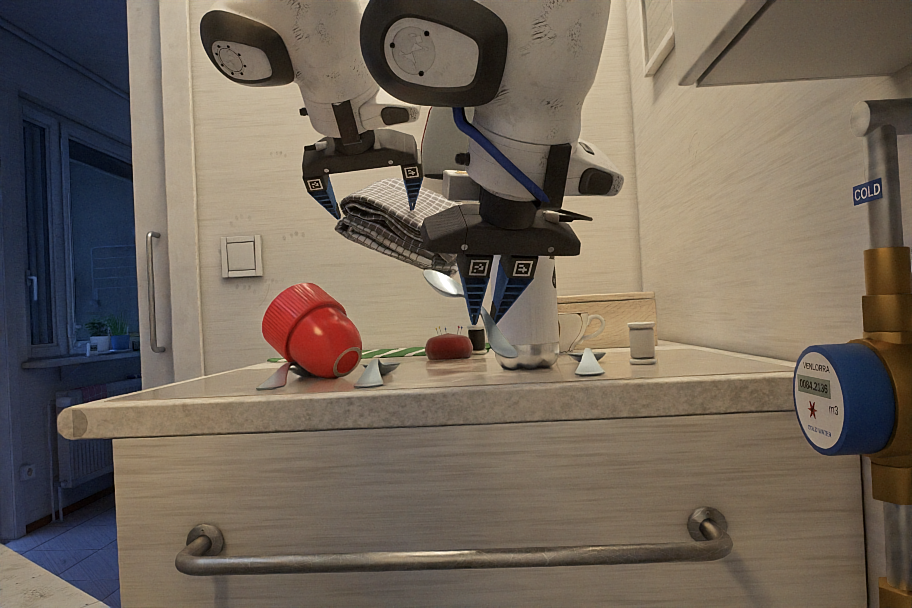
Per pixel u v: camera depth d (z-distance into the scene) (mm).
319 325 666
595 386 529
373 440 538
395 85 473
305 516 541
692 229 923
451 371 696
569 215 542
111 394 3682
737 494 522
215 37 651
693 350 817
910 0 341
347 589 538
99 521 3228
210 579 545
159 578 547
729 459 522
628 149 1252
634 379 544
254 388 619
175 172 1289
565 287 1256
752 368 571
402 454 537
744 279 744
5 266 3022
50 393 3307
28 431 3133
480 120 500
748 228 725
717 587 522
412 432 537
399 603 536
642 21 1076
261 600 542
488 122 493
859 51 410
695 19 419
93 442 3499
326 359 660
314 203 1285
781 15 353
